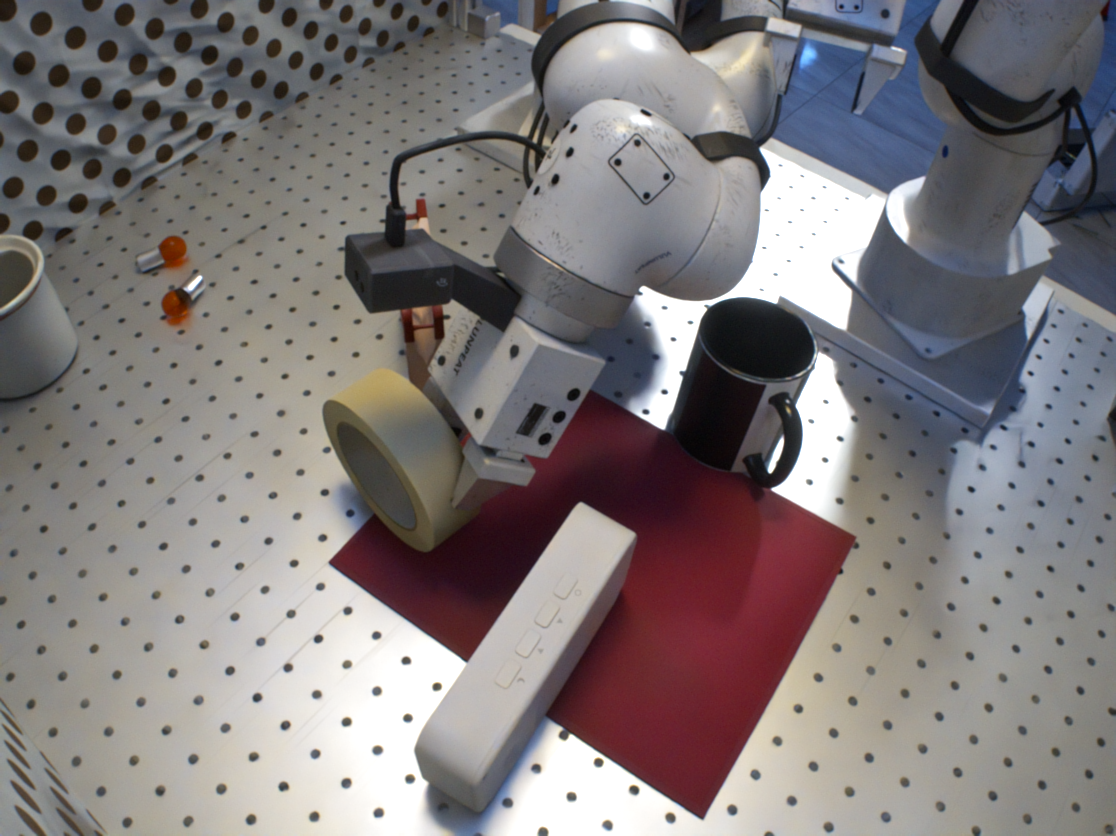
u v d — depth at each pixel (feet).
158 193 2.561
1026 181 1.908
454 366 1.578
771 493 1.973
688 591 1.806
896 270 2.178
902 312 2.228
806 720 1.650
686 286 1.463
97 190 2.434
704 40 2.125
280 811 1.488
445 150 2.752
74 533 1.814
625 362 2.214
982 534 1.941
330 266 2.383
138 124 2.428
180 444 1.981
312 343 2.200
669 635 1.742
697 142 1.503
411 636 1.722
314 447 1.998
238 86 2.655
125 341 2.173
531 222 1.403
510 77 3.058
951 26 1.468
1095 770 1.590
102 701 1.586
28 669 1.611
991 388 2.153
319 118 2.843
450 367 1.588
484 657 1.413
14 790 1.071
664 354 2.239
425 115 2.876
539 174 1.420
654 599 1.791
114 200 2.504
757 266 2.477
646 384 2.172
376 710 1.621
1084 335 2.391
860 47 1.876
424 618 1.736
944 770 1.591
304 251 2.418
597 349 2.237
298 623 1.723
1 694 1.572
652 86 1.533
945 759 1.605
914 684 1.704
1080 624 1.801
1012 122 1.545
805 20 1.857
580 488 1.954
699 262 1.421
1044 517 1.979
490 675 1.394
